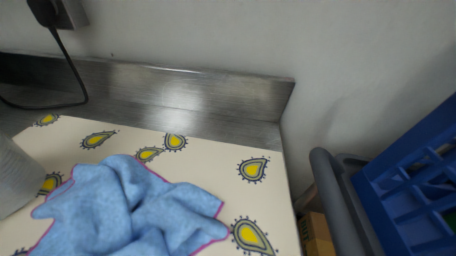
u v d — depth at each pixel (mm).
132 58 365
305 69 301
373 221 259
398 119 324
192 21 290
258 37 284
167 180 249
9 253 184
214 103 362
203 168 269
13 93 442
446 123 191
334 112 344
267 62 308
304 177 506
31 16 352
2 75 458
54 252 183
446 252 236
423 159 249
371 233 244
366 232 245
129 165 239
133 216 191
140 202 220
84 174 229
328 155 292
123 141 312
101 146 302
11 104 391
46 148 298
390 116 324
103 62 355
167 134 327
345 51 270
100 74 378
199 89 346
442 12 218
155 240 164
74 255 149
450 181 324
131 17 308
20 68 423
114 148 299
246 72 329
